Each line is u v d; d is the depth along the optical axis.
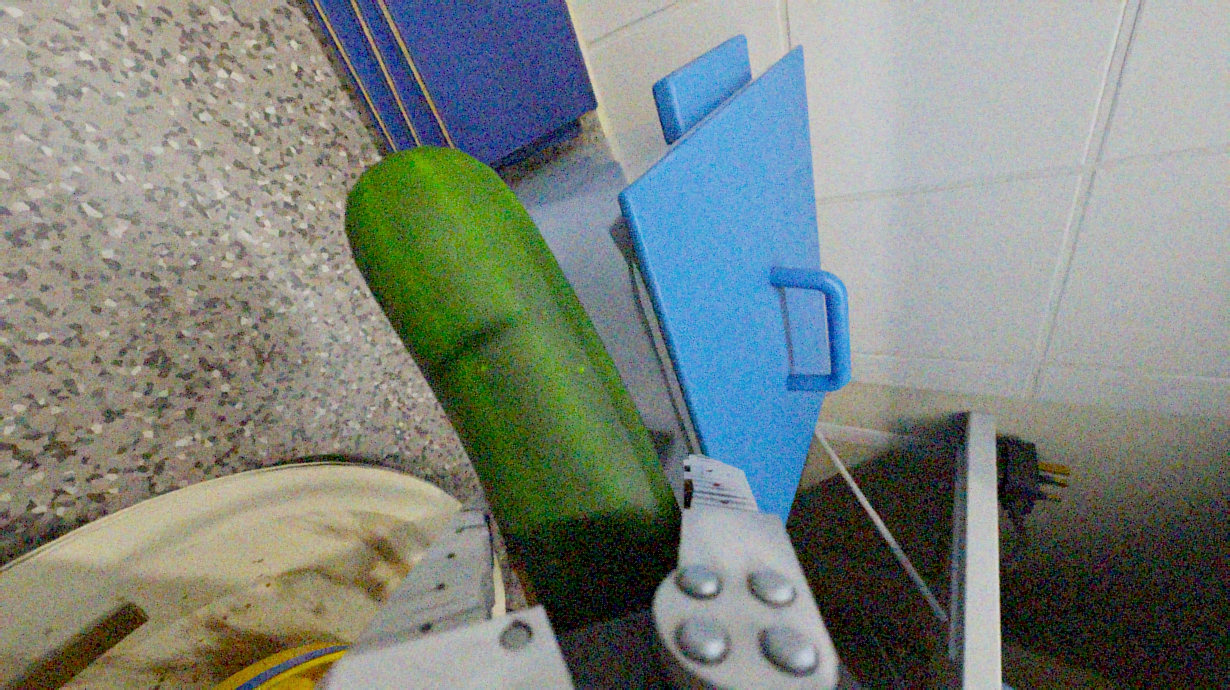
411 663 0.055
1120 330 0.291
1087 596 0.469
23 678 0.138
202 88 0.176
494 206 0.086
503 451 0.092
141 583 0.156
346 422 0.229
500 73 0.238
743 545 0.070
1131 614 0.455
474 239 0.083
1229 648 0.422
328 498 0.200
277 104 0.196
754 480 0.240
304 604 0.208
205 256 0.180
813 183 0.295
